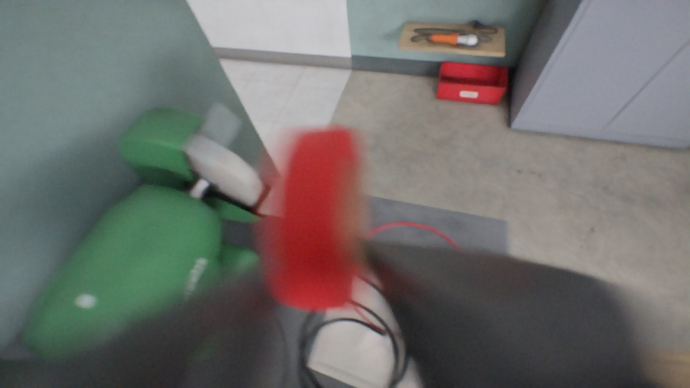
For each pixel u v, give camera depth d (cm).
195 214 30.1
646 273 115.4
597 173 142.3
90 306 23.1
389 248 7.5
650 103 129.5
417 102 181.4
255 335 7.3
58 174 41.6
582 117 144.3
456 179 147.5
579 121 146.7
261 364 6.6
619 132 146.1
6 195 36.7
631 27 107.3
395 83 193.4
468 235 42.5
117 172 49.9
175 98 58.5
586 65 122.8
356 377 34.0
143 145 28.8
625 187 136.8
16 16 34.6
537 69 137.0
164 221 27.6
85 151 44.5
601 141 152.7
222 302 5.1
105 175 48.0
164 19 53.0
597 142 152.5
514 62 171.3
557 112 145.6
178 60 57.5
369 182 151.2
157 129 28.1
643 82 122.7
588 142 153.0
